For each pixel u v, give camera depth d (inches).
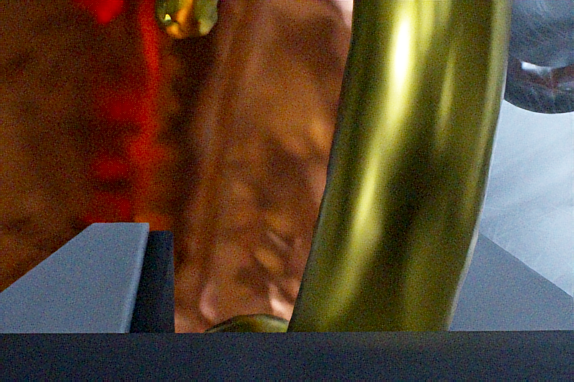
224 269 7.70
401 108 3.33
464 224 3.43
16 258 7.62
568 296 4.27
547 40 17.49
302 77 9.19
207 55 8.86
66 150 8.16
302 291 3.62
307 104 9.08
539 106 16.84
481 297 4.26
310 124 9.01
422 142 3.33
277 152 8.66
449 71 3.33
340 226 3.44
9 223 7.82
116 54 8.70
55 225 7.75
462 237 3.44
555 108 16.74
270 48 9.16
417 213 3.38
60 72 8.59
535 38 17.43
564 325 4.05
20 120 8.35
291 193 8.50
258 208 8.22
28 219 7.82
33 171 8.06
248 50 9.05
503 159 21.55
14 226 7.80
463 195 3.40
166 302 4.56
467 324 4.06
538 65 16.78
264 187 8.38
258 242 8.02
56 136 8.25
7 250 7.68
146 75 8.64
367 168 3.38
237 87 8.82
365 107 3.38
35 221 7.79
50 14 8.88
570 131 20.92
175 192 8.00
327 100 9.23
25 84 8.54
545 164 21.21
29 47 8.71
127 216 7.80
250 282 7.75
